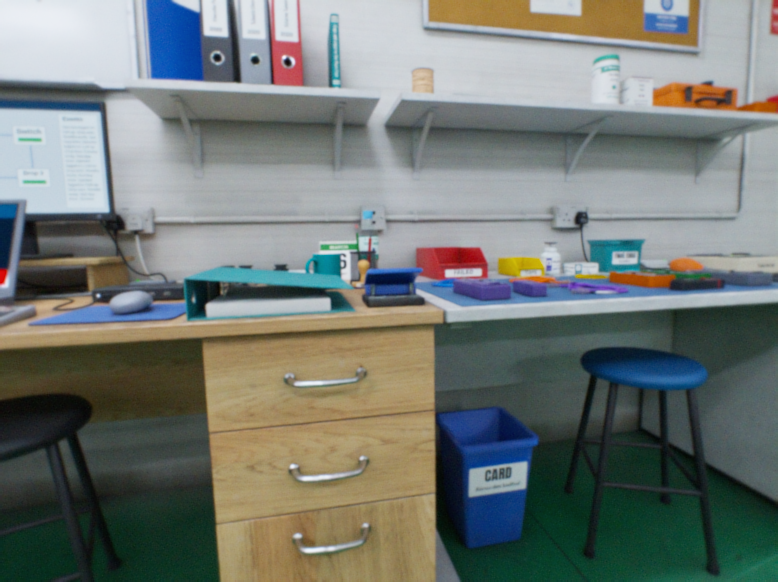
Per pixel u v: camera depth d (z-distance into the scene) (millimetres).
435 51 1486
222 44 1094
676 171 1742
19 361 1182
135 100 1313
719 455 1459
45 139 1099
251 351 708
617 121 1472
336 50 1226
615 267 1456
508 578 1050
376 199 1501
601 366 1121
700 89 1426
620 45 1619
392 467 784
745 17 1730
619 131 1612
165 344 1257
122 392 1247
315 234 1471
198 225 1391
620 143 1674
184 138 1354
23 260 1092
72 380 1215
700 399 1524
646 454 1635
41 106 1089
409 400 776
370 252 1193
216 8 1081
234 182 1399
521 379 1514
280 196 1434
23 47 1227
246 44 1106
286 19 1118
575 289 942
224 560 738
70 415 854
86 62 1264
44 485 1381
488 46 1523
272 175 1421
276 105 1234
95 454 1403
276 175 1424
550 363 1532
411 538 808
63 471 824
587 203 1674
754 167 1821
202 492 1443
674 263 1343
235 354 704
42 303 940
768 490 1302
